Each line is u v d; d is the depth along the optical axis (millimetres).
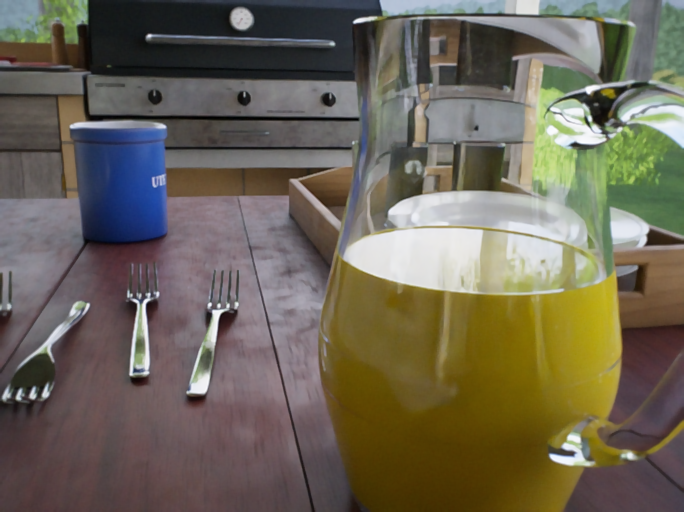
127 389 396
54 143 1993
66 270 625
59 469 316
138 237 724
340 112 2113
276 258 678
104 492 300
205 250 702
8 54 2437
